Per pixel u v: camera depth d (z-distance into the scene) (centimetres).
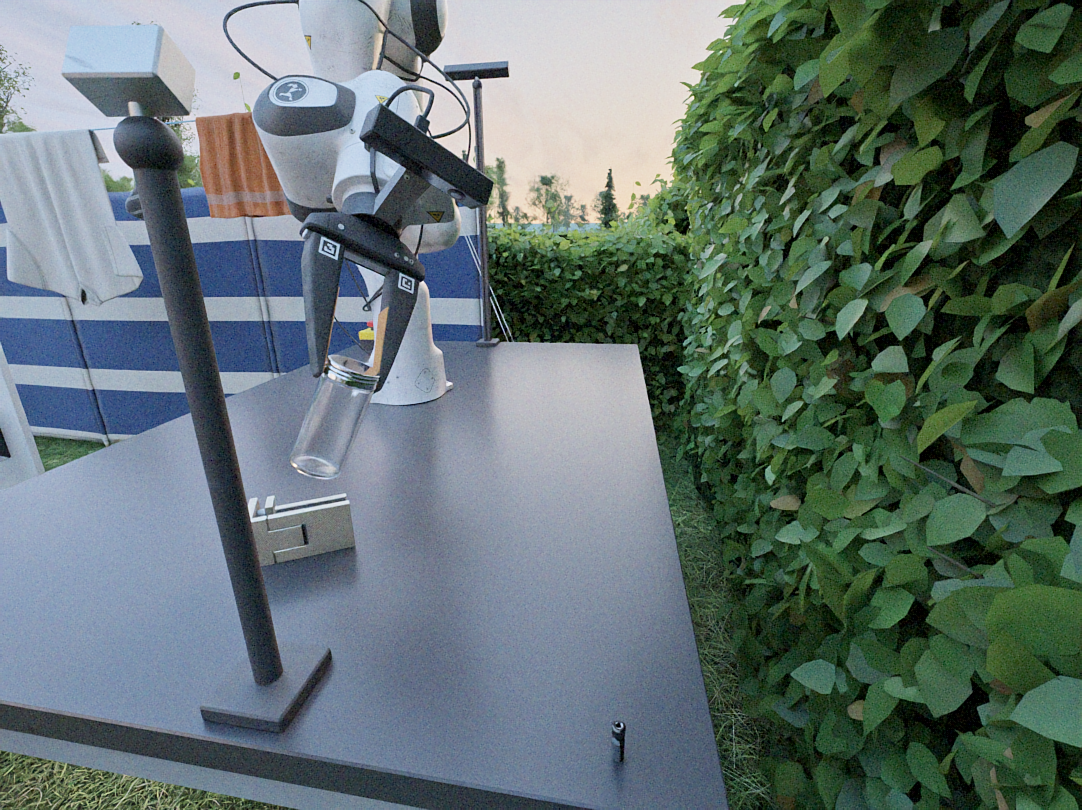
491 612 41.2
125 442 78.4
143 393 235.7
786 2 59.5
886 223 62.7
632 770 28.8
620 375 111.3
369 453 72.7
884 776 44.3
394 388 93.6
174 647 38.2
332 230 47.6
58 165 168.9
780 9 59.5
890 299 54.1
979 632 35.2
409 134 42.0
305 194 59.0
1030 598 30.9
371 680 35.0
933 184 52.9
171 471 68.1
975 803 40.3
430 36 78.3
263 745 30.6
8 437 109.5
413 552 49.4
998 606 32.0
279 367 222.6
